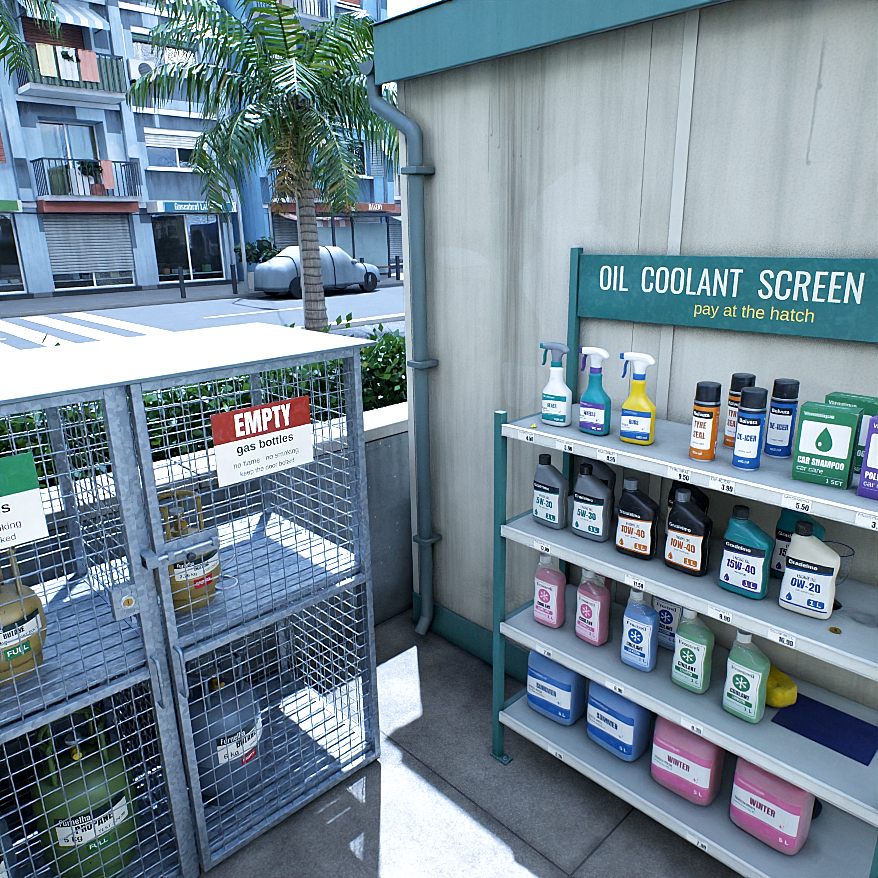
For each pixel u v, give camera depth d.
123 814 1.953
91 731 2.006
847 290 1.711
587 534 2.128
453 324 2.775
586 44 2.105
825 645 1.569
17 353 1.952
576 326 2.310
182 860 1.986
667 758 2.071
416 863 2.100
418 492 3.027
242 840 2.129
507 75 2.334
